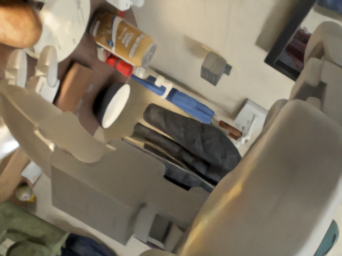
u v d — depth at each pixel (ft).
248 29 2.401
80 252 5.633
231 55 2.960
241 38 2.579
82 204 0.442
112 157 0.441
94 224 0.463
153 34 3.555
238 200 0.377
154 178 0.441
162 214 0.424
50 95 1.615
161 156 5.863
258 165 0.391
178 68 4.162
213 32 2.746
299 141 0.411
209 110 4.531
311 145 0.411
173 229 0.435
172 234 0.441
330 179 0.394
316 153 0.406
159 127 5.875
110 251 6.259
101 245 6.002
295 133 0.416
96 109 3.125
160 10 2.920
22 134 0.466
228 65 3.101
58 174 0.418
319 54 0.622
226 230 0.365
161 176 0.446
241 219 0.368
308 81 0.523
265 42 2.436
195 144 5.750
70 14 1.813
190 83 4.475
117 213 0.425
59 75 2.317
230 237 0.362
